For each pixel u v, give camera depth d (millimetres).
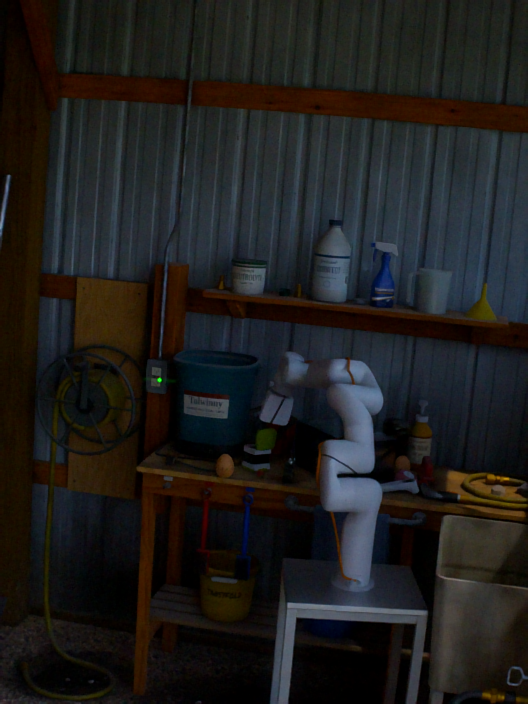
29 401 4096
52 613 4305
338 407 3065
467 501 3443
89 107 3970
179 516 4007
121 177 4014
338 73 3791
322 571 3133
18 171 3871
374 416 3976
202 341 4044
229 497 3544
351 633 3700
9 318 3972
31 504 4229
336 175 3853
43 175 3967
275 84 3837
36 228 3966
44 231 4084
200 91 3848
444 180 3792
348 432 3034
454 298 3854
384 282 3701
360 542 2988
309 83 3833
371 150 3818
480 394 3894
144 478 3586
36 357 4117
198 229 3975
